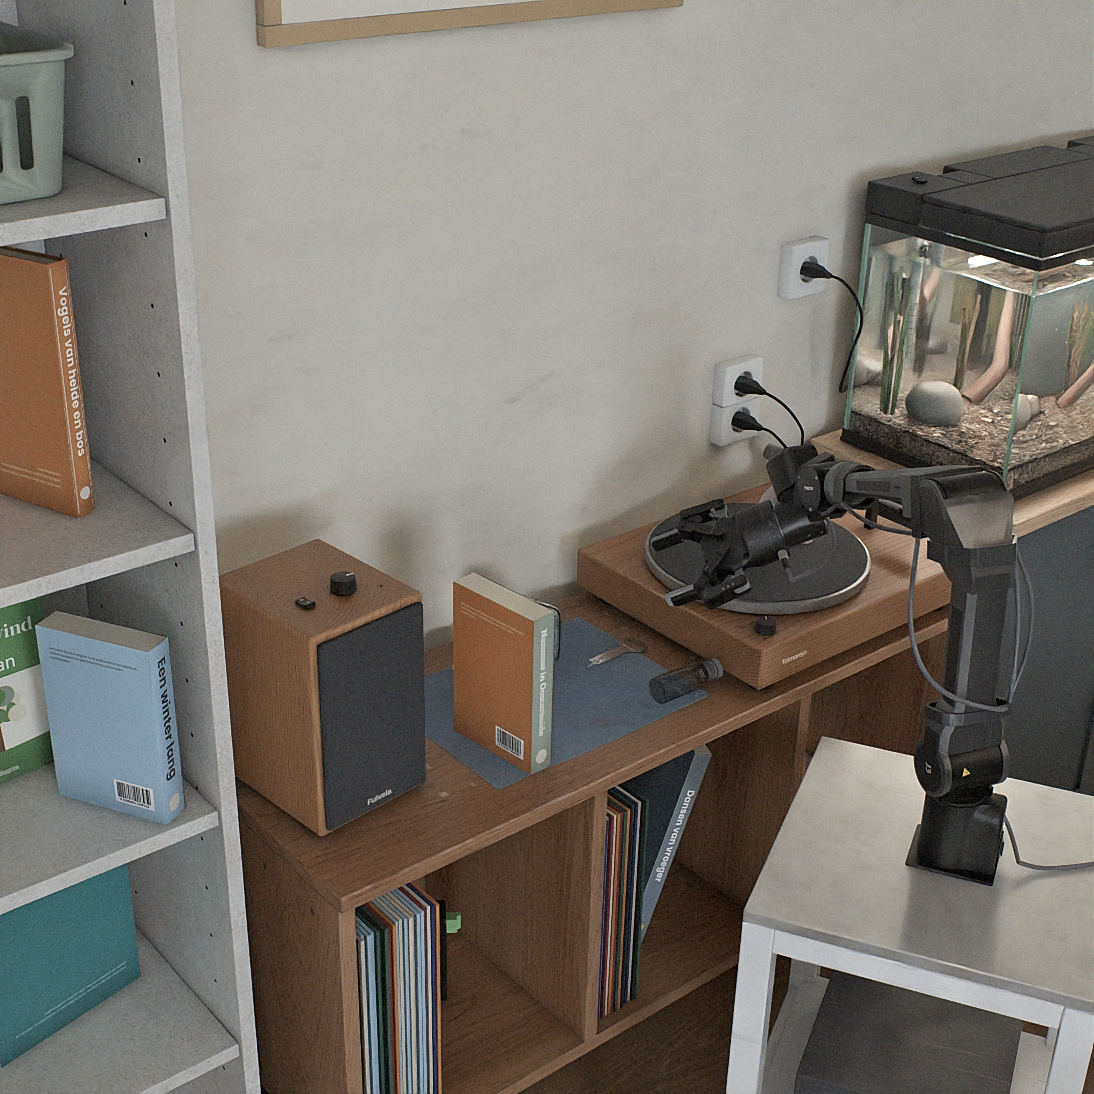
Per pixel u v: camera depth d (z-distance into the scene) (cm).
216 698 154.0
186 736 161.6
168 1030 175.4
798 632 197.9
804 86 221.5
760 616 201.4
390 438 197.2
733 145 216.8
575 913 193.1
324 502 194.3
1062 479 234.5
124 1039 174.0
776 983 242.1
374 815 174.7
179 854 172.6
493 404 206.0
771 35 213.9
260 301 178.3
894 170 240.4
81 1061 171.0
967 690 165.5
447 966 211.8
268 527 190.3
